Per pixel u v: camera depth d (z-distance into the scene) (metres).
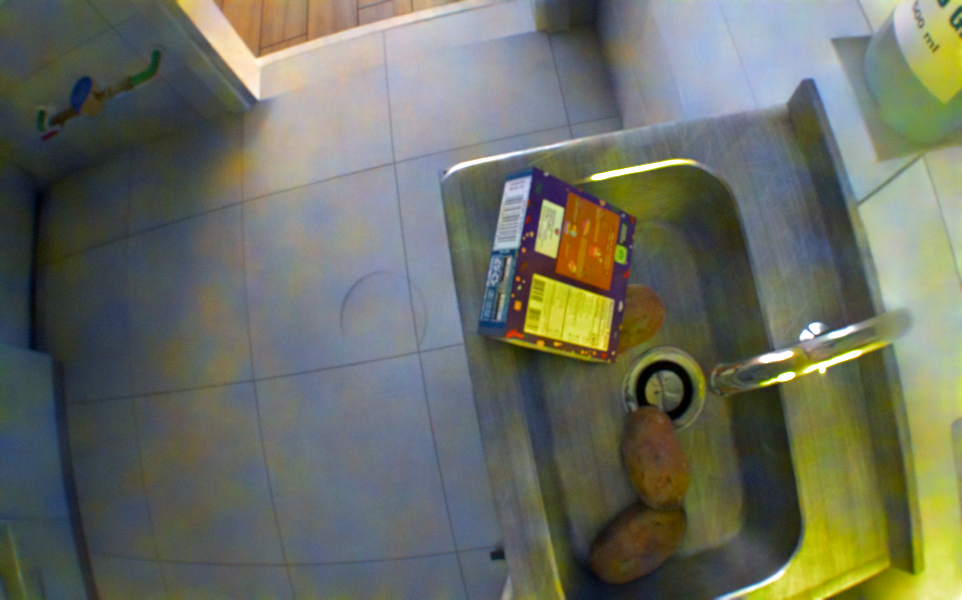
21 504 0.899
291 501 1.229
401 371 1.316
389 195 1.428
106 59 1.099
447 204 0.517
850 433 0.460
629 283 0.623
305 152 1.463
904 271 0.407
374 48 1.543
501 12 1.565
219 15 1.268
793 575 0.427
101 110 1.147
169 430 1.265
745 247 0.510
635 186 0.556
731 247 0.540
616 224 0.530
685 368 0.599
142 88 1.260
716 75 0.754
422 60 1.528
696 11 0.770
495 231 0.485
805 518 0.441
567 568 0.493
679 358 0.600
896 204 0.406
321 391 1.302
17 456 0.946
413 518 1.225
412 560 1.197
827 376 0.474
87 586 1.076
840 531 0.436
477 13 1.566
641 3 1.038
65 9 0.887
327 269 1.380
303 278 1.374
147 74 1.128
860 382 0.471
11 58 0.909
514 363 0.485
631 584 0.508
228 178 1.449
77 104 1.063
